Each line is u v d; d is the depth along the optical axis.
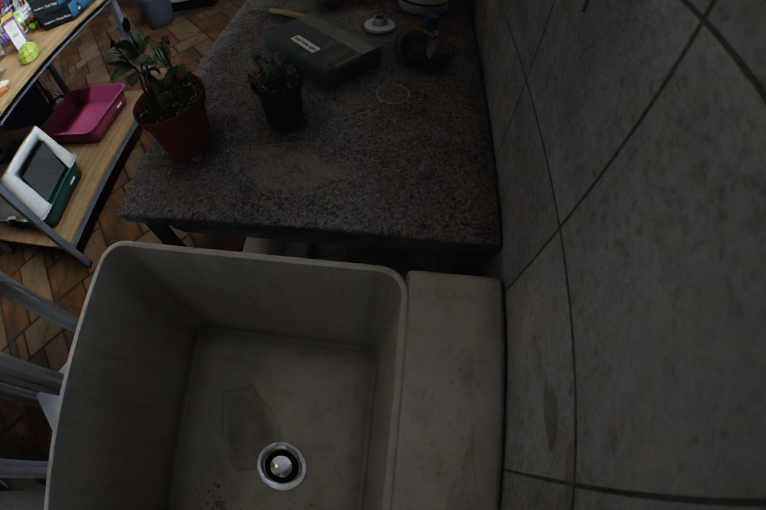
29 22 1.005
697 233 0.130
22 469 0.600
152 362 0.537
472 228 0.449
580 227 0.251
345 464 0.593
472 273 0.595
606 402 0.188
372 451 0.516
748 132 0.095
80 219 1.262
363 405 0.642
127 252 0.448
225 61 0.608
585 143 0.245
